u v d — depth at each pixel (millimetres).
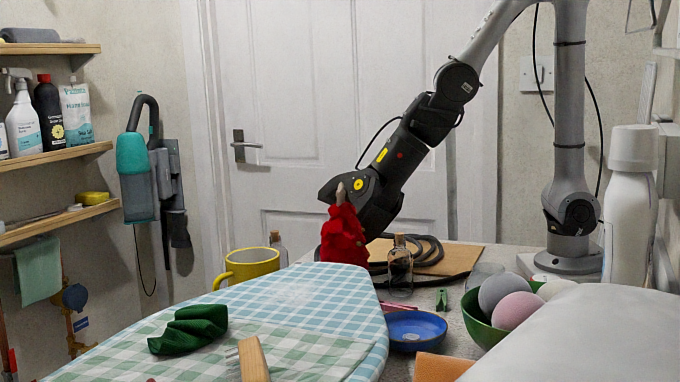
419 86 1714
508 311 697
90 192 1924
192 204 2024
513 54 1535
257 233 2027
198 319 630
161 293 2003
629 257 746
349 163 1844
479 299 787
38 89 1707
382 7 1708
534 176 1578
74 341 1875
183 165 2005
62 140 1761
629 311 244
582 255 989
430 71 1699
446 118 958
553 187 992
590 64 1471
